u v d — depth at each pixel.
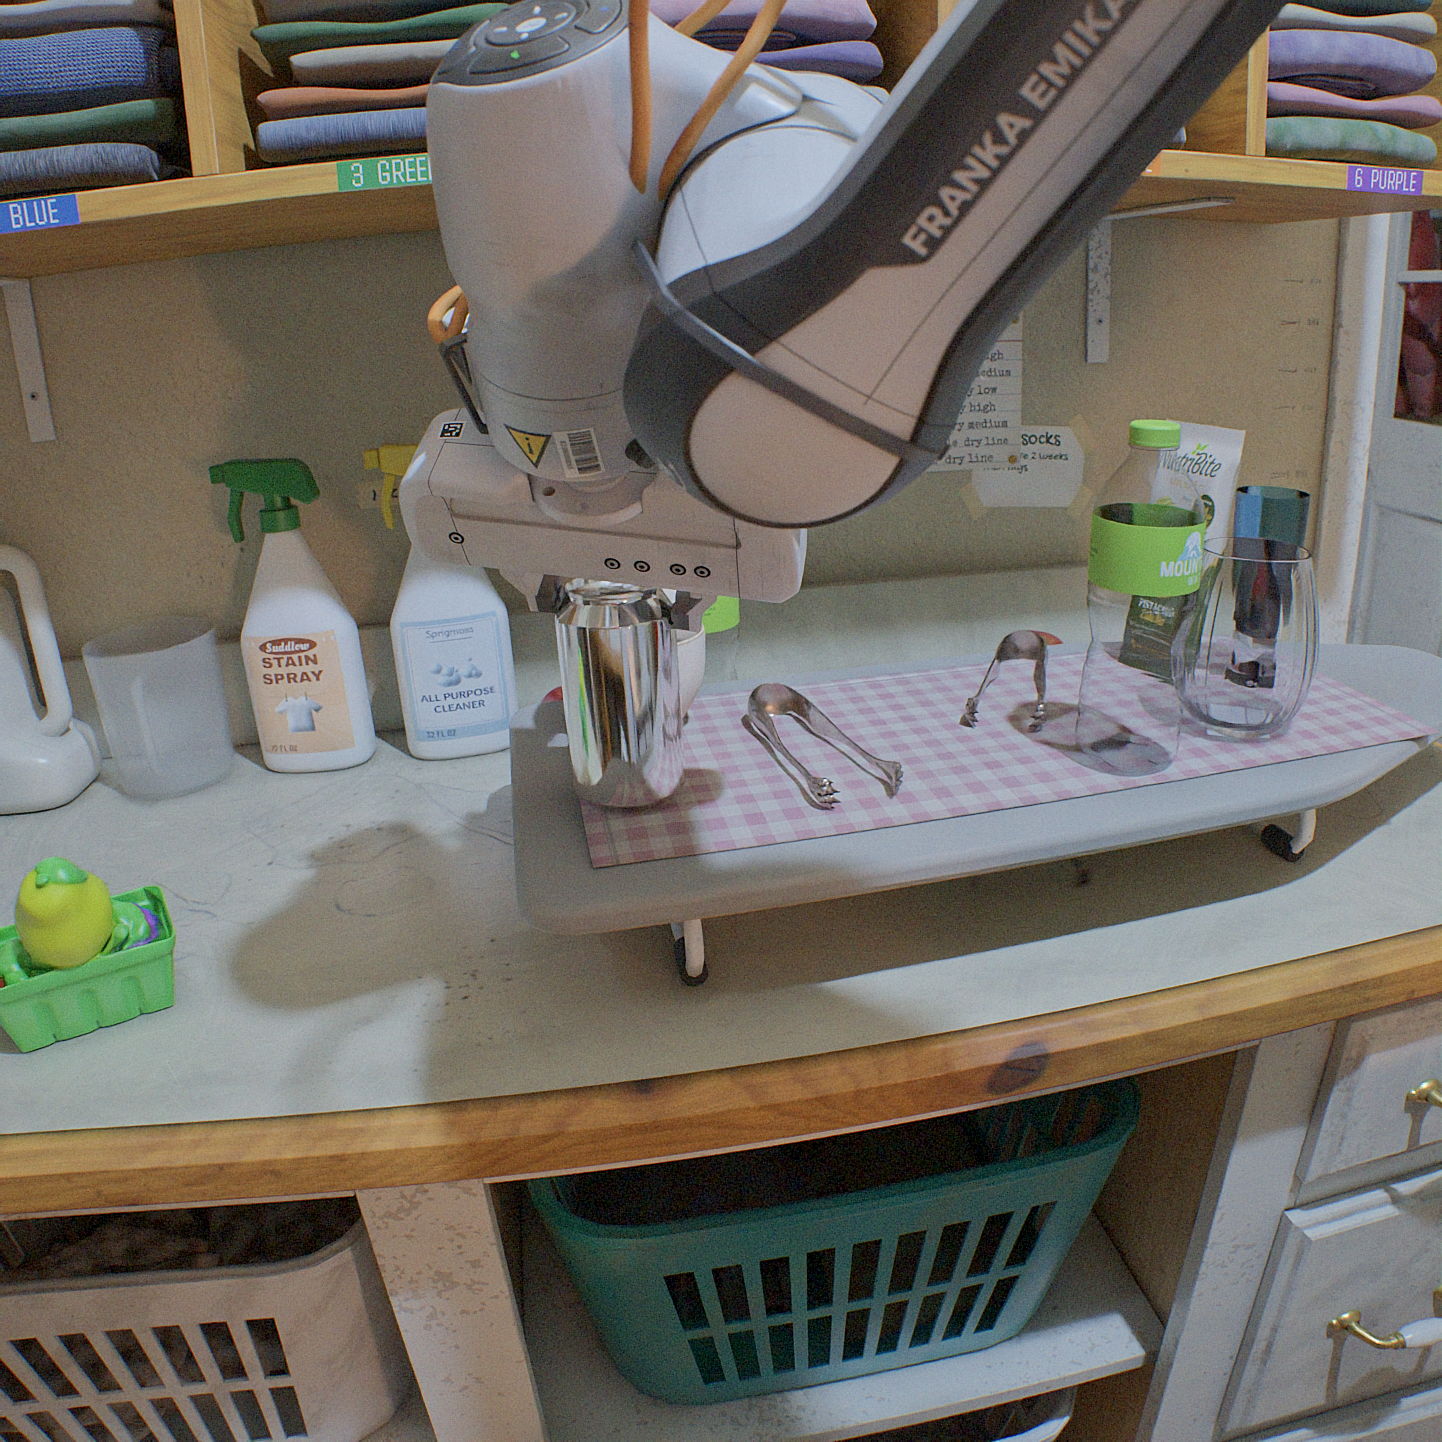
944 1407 0.719
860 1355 0.763
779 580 0.503
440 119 0.313
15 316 0.794
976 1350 0.762
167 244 0.701
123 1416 0.644
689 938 0.553
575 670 0.559
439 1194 0.529
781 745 0.639
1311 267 0.971
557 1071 0.510
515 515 0.500
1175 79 0.221
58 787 0.810
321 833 0.766
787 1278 0.784
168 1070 0.508
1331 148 0.678
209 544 0.893
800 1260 0.648
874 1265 0.794
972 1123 0.975
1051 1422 0.787
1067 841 0.544
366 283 0.844
